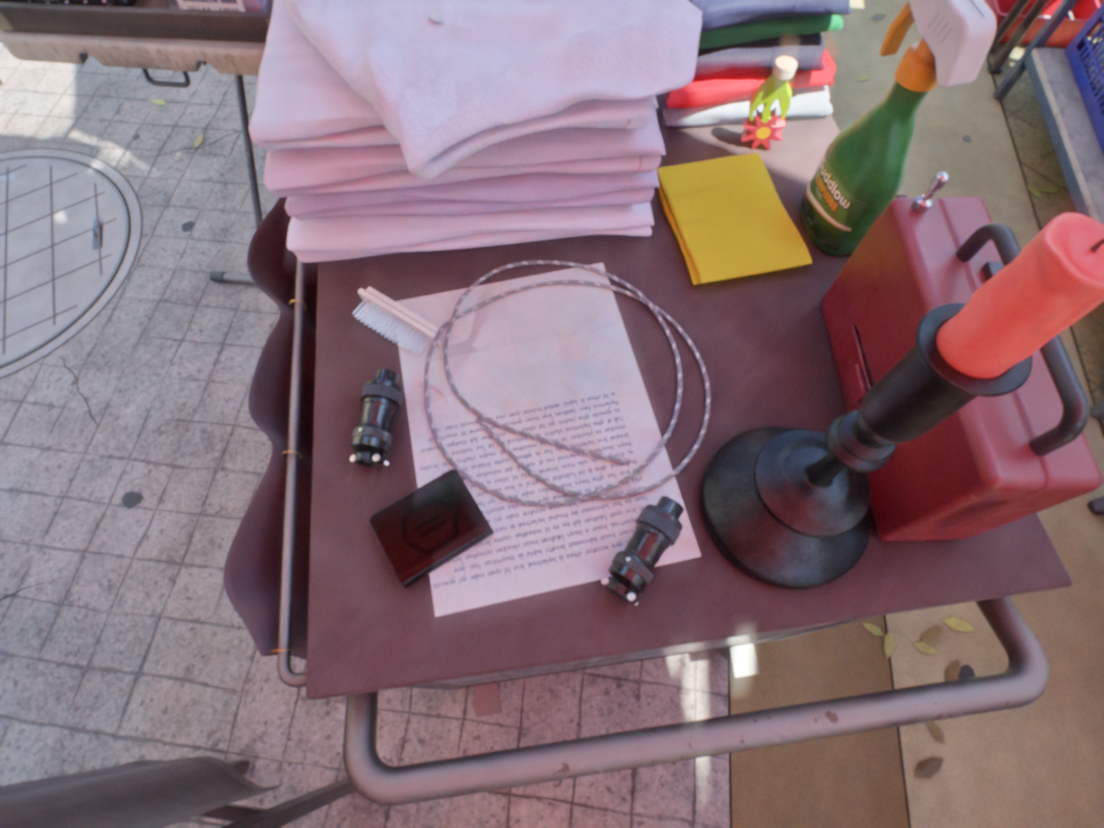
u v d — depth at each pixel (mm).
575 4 469
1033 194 1614
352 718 459
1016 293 220
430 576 464
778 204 604
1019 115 1753
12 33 928
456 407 527
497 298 574
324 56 468
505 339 557
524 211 584
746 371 537
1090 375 1376
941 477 390
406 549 458
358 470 503
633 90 443
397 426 521
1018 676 454
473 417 522
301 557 587
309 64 495
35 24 913
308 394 672
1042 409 365
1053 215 1586
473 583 461
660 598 453
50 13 895
